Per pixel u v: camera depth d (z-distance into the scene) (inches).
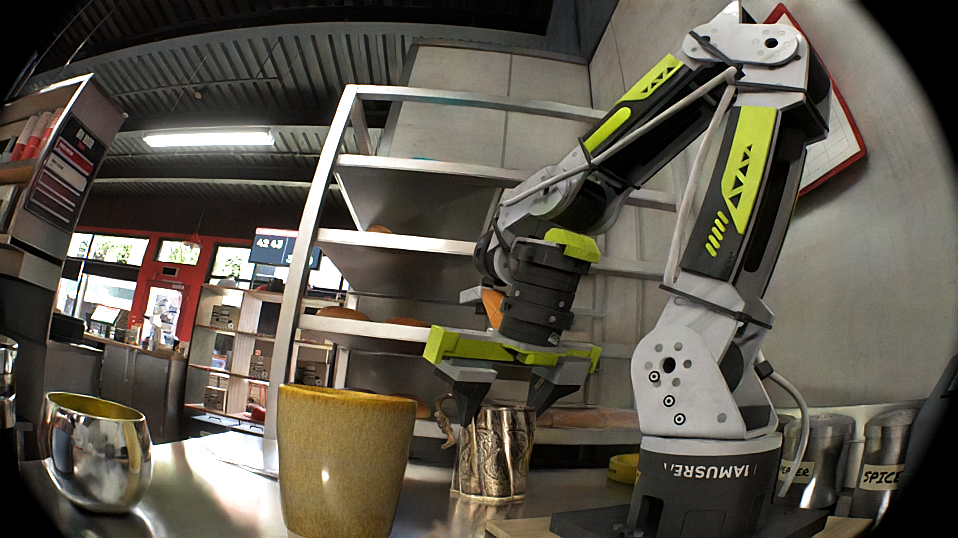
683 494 7.74
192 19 104.94
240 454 15.97
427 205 37.00
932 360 8.83
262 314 258.37
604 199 15.52
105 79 129.71
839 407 12.91
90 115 42.96
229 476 12.22
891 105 10.78
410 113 57.63
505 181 31.18
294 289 26.58
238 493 10.64
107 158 207.34
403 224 41.97
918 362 9.59
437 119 57.58
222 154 209.73
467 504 13.71
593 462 42.40
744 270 10.98
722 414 8.20
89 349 51.02
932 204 9.36
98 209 266.55
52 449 5.16
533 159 56.67
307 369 133.78
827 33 13.68
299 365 133.83
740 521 6.96
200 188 257.94
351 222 276.82
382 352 43.60
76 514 4.97
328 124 168.59
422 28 108.49
